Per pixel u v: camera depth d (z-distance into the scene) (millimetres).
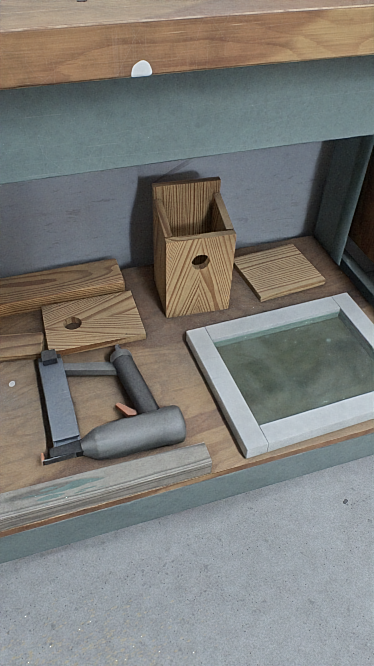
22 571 985
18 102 409
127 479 861
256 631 924
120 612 940
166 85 435
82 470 909
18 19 358
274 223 1377
